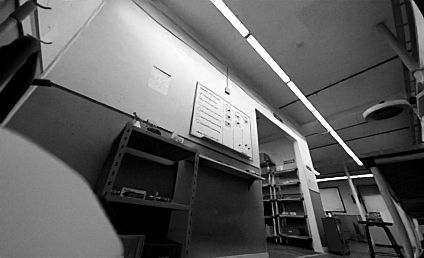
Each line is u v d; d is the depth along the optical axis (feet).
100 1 4.500
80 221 0.302
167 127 5.030
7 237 0.189
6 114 1.189
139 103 4.660
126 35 5.150
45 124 3.156
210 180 5.468
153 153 4.243
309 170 12.362
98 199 0.543
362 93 10.748
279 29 7.592
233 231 5.392
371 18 6.952
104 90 4.119
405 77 7.821
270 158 16.074
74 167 3.227
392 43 6.423
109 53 4.551
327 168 24.647
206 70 7.511
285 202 13.463
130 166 3.933
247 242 5.645
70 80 3.688
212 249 4.653
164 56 5.980
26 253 0.195
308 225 10.623
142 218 3.728
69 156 3.232
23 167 0.270
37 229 0.224
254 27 7.597
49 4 2.396
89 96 3.839
